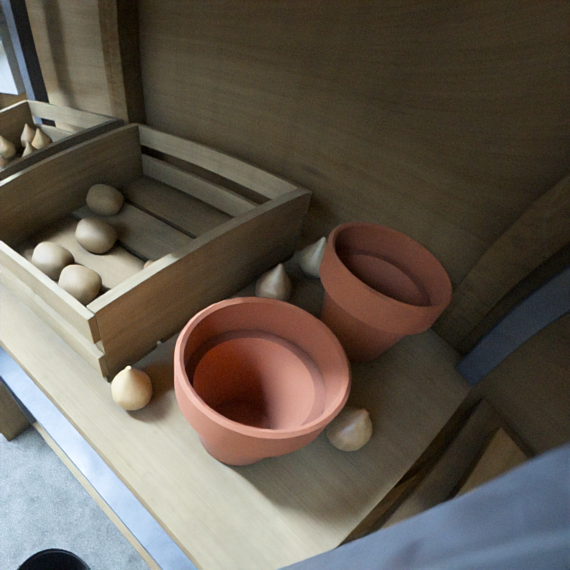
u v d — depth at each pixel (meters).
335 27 0.220
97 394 0.340
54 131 0.484
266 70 0.264
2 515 1.328
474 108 0.197
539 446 0.288
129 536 1.112
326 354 0.221
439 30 0.194
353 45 0.218
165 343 0.347
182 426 0.317
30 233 0.419
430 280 0.234
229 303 0.229
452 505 0.068
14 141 0.512
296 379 0.252
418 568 0.061
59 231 0.417
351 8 0.212
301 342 0.238
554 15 0.177
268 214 0.276
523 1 0.179
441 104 0.204
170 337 0.346
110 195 0.390
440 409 0.285
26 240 0.433
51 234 0.417
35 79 0.443
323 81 0.240
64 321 0.322
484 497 0.055
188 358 0.250
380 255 0.262
